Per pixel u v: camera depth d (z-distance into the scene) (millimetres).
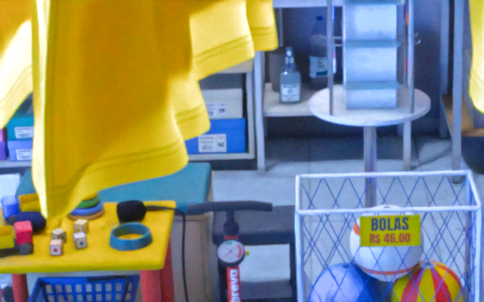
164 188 4008
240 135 5246
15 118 5114
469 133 5179
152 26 967
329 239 4740
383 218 3481
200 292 4031
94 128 977
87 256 3473
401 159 5457
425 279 3658
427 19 5521
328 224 4857
